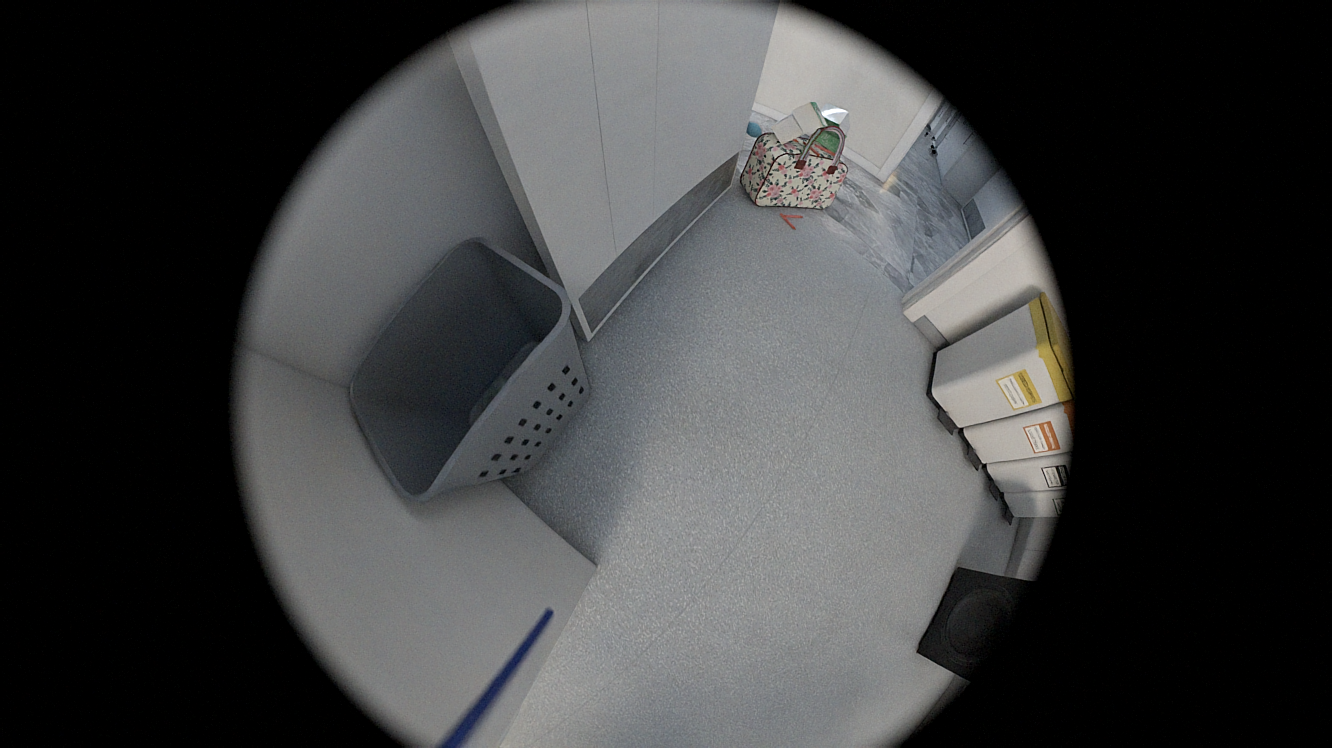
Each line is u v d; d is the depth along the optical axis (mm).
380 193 230
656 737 491
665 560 647
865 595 606
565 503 677
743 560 647
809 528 665
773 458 711
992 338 487
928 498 675
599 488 688
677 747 477
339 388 333
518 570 398
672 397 747
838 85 768
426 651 149
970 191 1073
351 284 277
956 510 658
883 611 586
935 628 507
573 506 676
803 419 738
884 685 497
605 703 528
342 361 328
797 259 879
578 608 609
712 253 868
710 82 374
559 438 716
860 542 650
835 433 729
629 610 612
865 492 686
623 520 670
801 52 697
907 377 780
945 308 676
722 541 659
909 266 923
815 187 831
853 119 906
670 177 562
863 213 994
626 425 727
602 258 569
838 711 486
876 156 1012
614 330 791
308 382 253
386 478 308
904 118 675
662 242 778
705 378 761
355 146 145
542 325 576
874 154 1010
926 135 1880
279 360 200
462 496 463
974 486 677
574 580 500
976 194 969
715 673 561
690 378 760
